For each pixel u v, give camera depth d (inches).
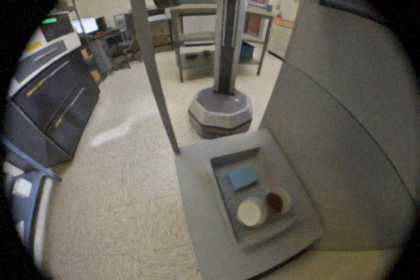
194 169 22.01
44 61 17.46
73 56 30.65
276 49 94.73
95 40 48.74
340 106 11.75
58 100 26.10
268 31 49.03
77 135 35.39
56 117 25.51
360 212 10.34
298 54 15.02
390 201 6.82
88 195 27.61
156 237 24.38
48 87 21.35
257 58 92.96
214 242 15.65
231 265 13.86
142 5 6.52
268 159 21.15
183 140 40.19
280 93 21.61
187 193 19.58
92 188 28.96
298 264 16.61
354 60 8.26
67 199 25.64
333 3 7.21
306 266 14.61
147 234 24.51
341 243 12.63
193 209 18.22
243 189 20.18
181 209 28.56
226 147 24.90
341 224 13.04
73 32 26.54
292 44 15.21
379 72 6.30
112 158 35.15
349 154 11.78
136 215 26.69
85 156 34.75
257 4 40.76
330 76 11.77
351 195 11.75
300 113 18.46
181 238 24.80
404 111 5.06
